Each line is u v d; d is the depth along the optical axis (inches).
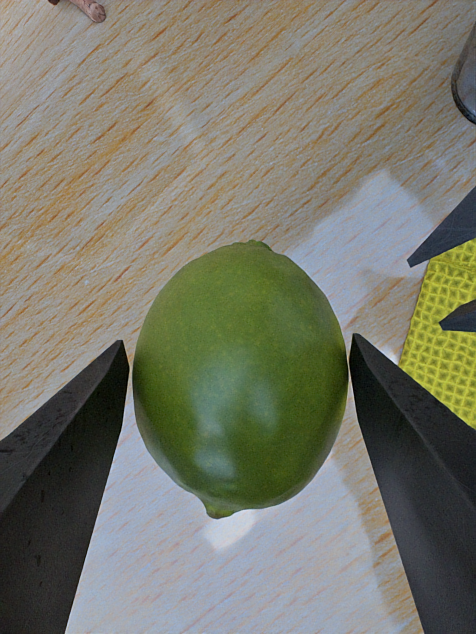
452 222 2.67
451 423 3.26
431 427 3.22
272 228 15.66
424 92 14.82
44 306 17.35
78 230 17.19
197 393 3.79
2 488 2.86
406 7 15.06
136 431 16.36
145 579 16.04
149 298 16.48
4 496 2.80
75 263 17.16
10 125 18.02
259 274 4.18
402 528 3.65
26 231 17.66
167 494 16.01
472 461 2.92
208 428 3.78
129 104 16.99
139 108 16.90
